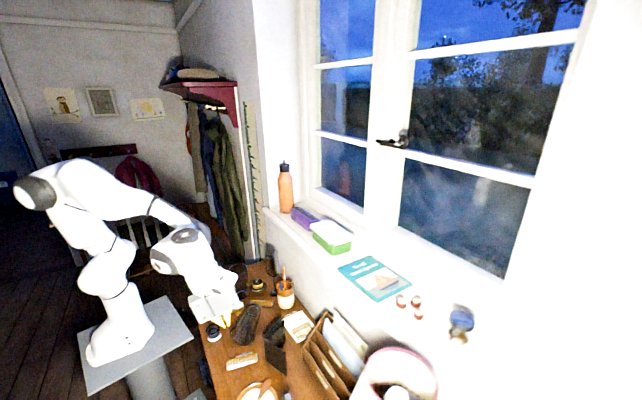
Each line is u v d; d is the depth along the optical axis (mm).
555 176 383
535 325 445
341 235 1046
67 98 2509
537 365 455
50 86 2432
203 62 2064
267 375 952
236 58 1415
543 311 431
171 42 2749
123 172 2844
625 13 301
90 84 2556
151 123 2884
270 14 1153
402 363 599
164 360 1228
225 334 1113
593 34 324
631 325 348
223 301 851
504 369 506
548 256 410
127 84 2686
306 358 968
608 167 336
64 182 747
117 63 2601
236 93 1514
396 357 589
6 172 4456
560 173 377
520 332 467
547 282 418
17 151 4583
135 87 2724
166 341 1111
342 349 871
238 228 1812
